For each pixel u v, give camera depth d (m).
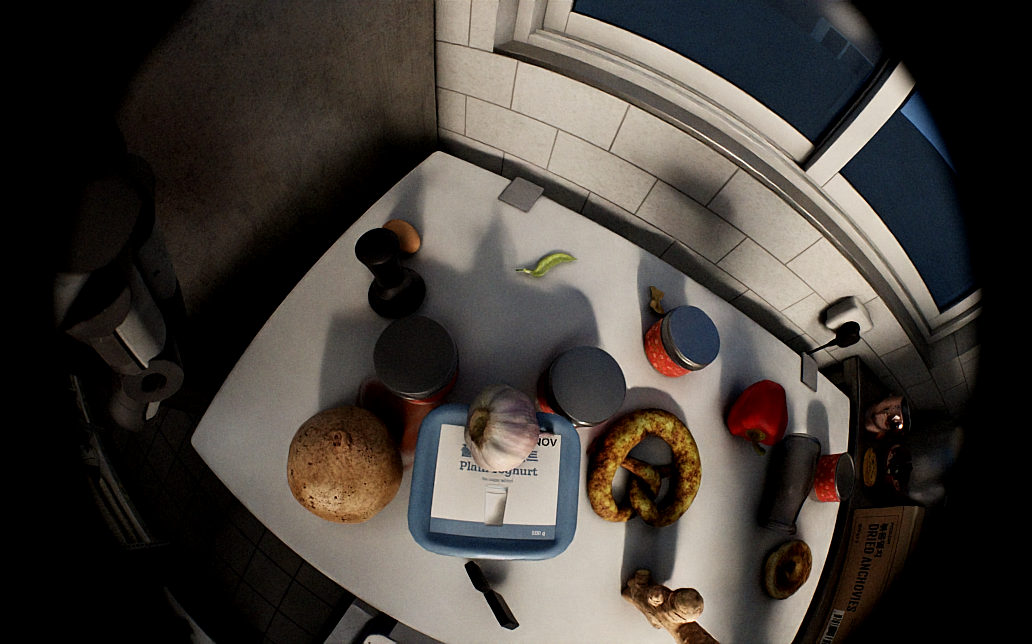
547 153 0.536
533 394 0.331
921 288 0.299
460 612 0.226
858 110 0.221
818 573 0.258
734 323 0.416
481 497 0.196
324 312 0.331
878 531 0.226
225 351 0.340
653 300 0.405
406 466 0.281
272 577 0.724
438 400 0.311
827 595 0.236
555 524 0.195
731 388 0.370
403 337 0.274
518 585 0.246
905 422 0.307
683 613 0.164
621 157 0.469
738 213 0.429
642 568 0.264
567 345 0.360
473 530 0.186
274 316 0.318
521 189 0.446
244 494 0.232
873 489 0.327
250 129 0.229
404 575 0.235
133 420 0.055
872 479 0.322
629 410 0.338
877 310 0.358
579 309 0.382
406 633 0.217
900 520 0.190
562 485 0.207
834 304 0.424
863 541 0.247
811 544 0.281
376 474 0.214
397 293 0.316
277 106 0.242
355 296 0.345
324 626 0.687
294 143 0.297
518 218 0.428
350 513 0.195
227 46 0.141
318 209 0.403
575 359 0.291
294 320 0.321
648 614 0.199
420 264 0.375
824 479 0.291
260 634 0.582
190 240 0.225
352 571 0.226
